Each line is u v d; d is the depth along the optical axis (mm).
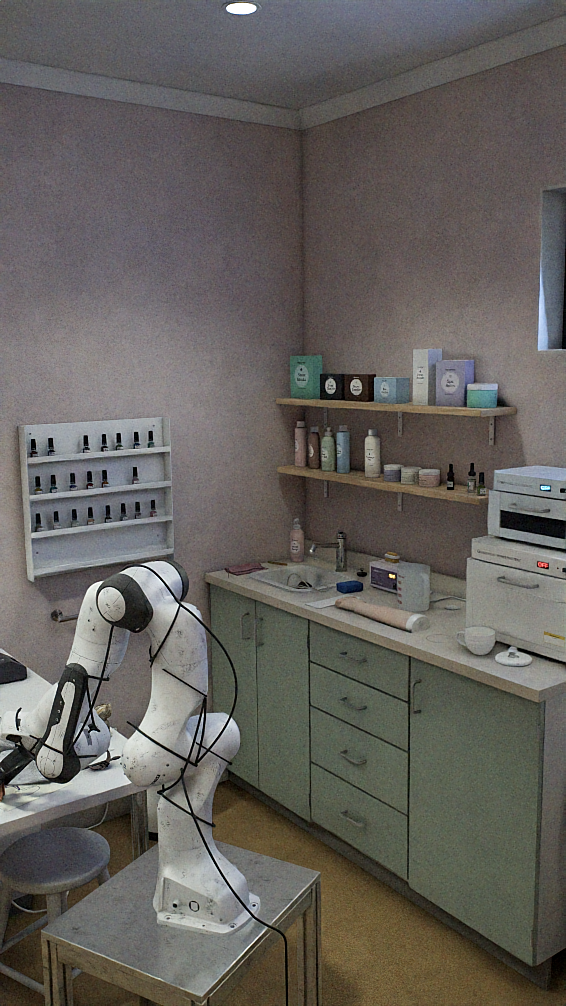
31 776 2221
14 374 3127
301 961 2021
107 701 3491
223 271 3562
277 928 1857
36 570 3197
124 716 3543
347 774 3087
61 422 3247
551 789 2460
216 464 3651
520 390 2954
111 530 3408
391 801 2917
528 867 2483
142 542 3491
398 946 2767
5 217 3045
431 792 2762
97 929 1819
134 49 2859
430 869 2802
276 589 3405
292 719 3316
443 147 3106
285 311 3757
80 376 3268
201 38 2768
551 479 2589
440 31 2737
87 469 3322
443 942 2782
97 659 1869
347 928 2856
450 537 3273
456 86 3032
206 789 1844
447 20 2646
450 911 2750
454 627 2910
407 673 2792
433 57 2981
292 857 3261
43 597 3287
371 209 3420
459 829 2682
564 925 2576
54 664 3344
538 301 2861
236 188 3551
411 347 3329
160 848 1866
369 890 3055
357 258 3511
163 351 3451
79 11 2535
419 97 3169
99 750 1961
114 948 1761
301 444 3756
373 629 2902
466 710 2607
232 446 3685
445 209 3128
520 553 2623
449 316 3165
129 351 3369
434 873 2790
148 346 3412
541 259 2840
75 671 1855
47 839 2545
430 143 3151
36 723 1985
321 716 3171
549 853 2491
